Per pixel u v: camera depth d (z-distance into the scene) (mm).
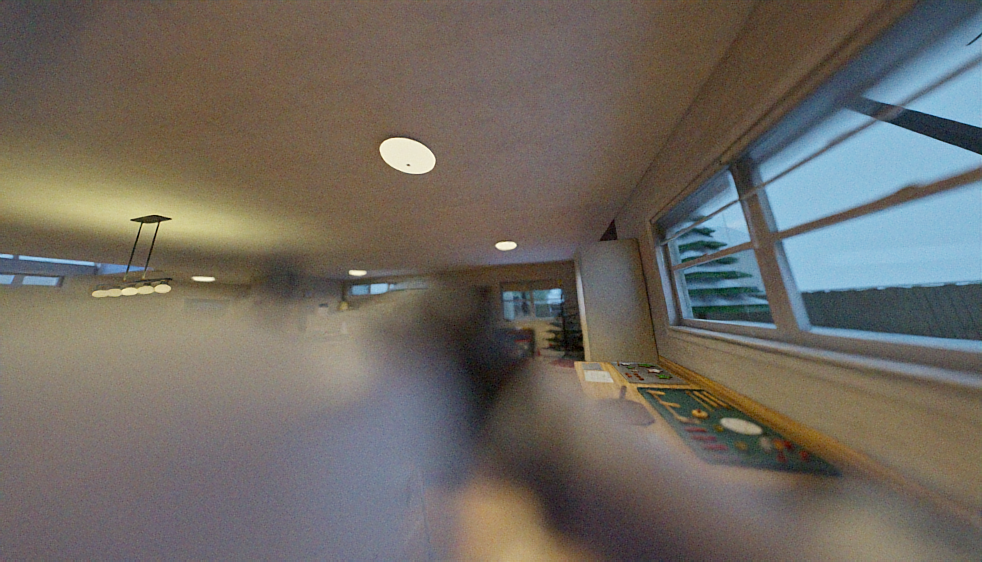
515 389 134
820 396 728
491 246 3881
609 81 1071
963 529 88
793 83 716
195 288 6440
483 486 153
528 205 2356
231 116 1182
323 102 1123
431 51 919
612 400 142
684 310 1616
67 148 1358
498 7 792
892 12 515
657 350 1922
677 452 115
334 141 1381
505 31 862
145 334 60
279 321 92
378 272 6029
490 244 3756
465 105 1169
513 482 114
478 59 955
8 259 4269
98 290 144
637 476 102
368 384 56
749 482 113
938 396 494
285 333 74
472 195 2104
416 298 171
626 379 1455
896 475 555
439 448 65
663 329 1775
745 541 87
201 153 1440
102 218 2291
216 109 1140
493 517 1284
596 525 81
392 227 2832
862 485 103
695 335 1356
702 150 1157
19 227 2430
